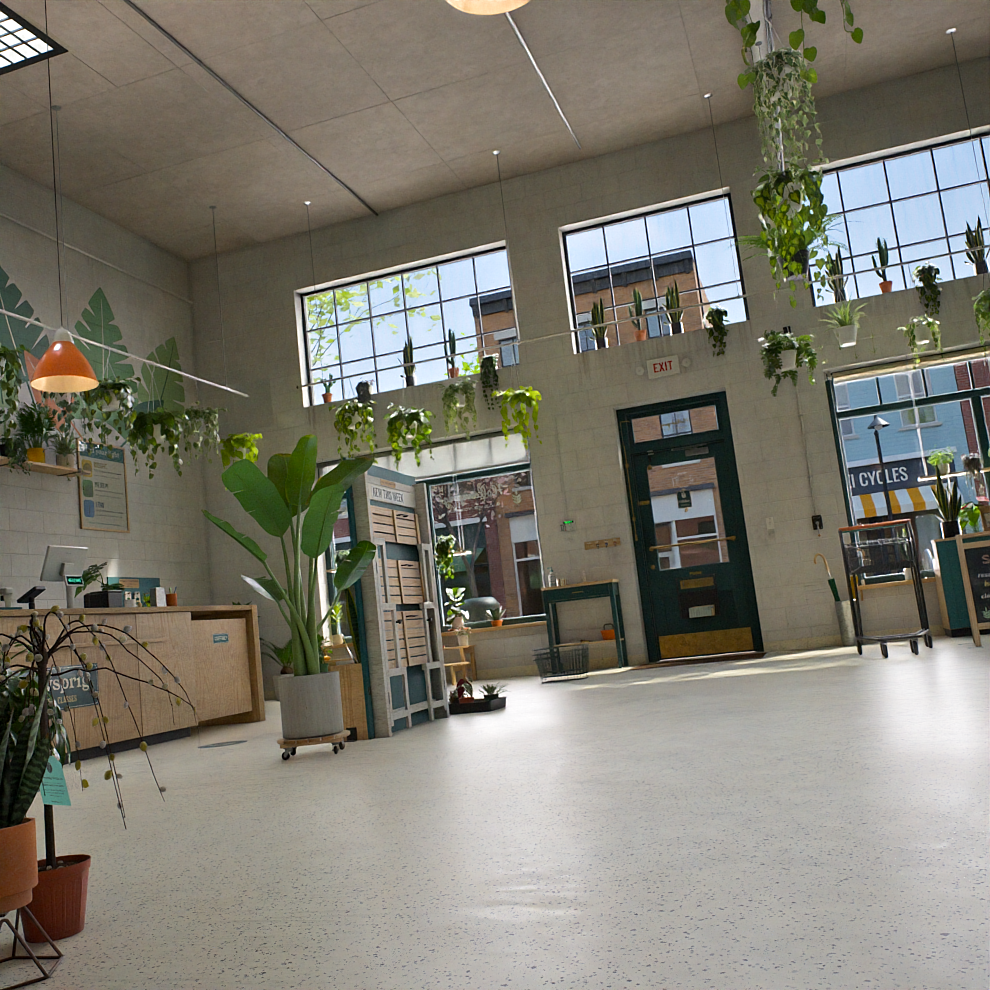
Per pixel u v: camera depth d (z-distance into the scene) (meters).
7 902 1.666
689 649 9.858
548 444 10.284
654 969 1.385
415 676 5.841
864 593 9.161
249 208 10.729
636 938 1.526
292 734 4.613
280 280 11.527
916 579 7.233
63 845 2.957
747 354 9.718
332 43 7.967
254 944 1.720
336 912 1.869
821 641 9.236
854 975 1.284
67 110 8.492
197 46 7.810
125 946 1.797
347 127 9.279
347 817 2.894
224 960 1.648
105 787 4.340
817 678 5.869
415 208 11.052
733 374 9.743
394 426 9.950
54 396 7.822
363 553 5.152
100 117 8.655
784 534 9.440
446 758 4.023
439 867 2.140
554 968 1.434
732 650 9.724
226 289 11.756
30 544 8.885
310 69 8.289
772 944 1.433
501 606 10.321
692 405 10.073
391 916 1.800
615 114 9.590
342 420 10.141
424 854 2.285
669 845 2.107
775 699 4.917
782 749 3.268
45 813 1.966
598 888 1.833
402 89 8.744
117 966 1.681
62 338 6.524
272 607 11.139
